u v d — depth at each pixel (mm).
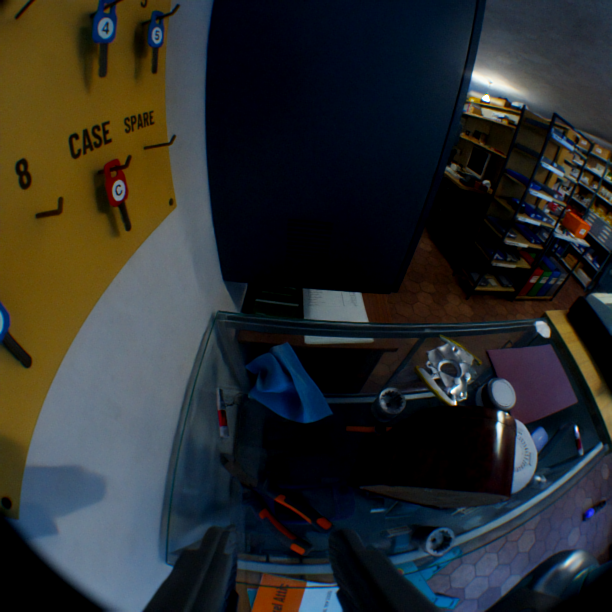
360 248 512
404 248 516
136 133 167
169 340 300
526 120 1305
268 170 400
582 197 2635
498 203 1819
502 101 2153
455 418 181
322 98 330
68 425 89
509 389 358
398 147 382
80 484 69
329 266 539
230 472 242
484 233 2015
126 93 134
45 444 56
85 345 135
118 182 142
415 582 312
